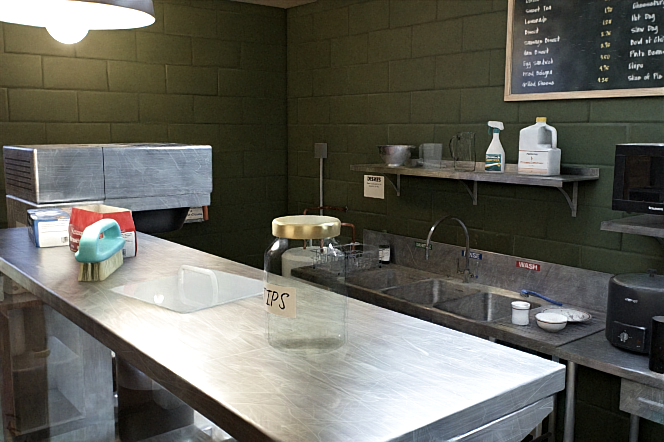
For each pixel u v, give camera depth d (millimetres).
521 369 607
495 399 552
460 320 3113
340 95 4651
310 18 4836
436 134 3975
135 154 1637
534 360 631
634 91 2991
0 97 3870
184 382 583
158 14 4420
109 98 4275
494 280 3710
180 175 1721
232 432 521
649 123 2978
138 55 4365
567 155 3305
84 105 4180
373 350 657
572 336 2844
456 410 521
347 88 4579
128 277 973
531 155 3206
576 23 3192
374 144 4414
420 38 4009
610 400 3244
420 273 4063
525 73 3438
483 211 3748
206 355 642
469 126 3774
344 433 479
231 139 4882
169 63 4509
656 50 2909
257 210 5098
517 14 3445
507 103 3558
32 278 968
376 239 4456
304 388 561
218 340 687
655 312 2530
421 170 3660
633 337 2573
